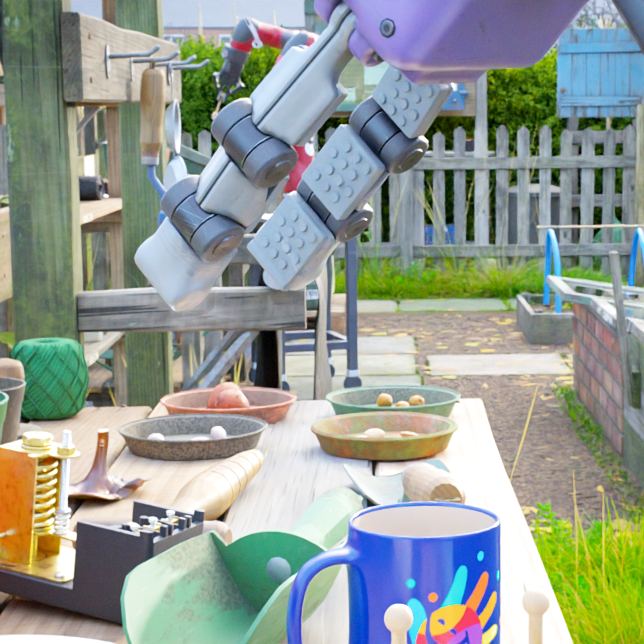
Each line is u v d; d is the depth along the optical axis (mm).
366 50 392
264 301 2023
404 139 450
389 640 890
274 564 1059
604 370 5864
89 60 1998
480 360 7592
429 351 7870
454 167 10491
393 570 884
